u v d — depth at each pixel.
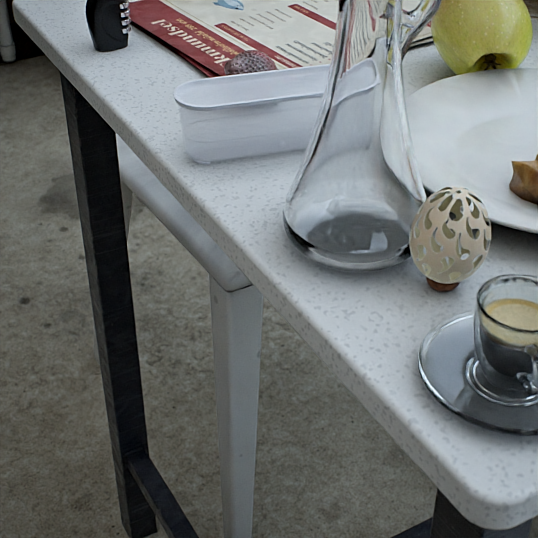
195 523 1.338
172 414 1.509
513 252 0.571
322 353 0.518
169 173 0.648
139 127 0.693
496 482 0.428
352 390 0.499
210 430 1.482
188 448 1.451
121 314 1.085
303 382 1.571
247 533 1.286
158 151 0.665
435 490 1.390
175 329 1.676
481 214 0.506
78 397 1.537
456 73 0.747
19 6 0.879
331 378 1.579
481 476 0.431
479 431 0.453
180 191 0.639
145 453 1.211
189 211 0.635
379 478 1.408
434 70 0.776
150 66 0.777
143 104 0.722
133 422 1.187
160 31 0.819
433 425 0.456
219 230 0.597
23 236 1.901
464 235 0.502
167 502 1.149
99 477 1.403
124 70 0.770
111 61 0.783
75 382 1.565
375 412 0.483
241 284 1.075
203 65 0.766
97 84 0.749
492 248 0.575
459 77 0.719
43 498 1.371
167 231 1.921
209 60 0.772
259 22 0.839
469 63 0.723
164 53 0.797
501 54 0.728
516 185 0.613
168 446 1.454
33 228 1.924
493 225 0.595
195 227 1.145
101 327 1.093
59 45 0.808
